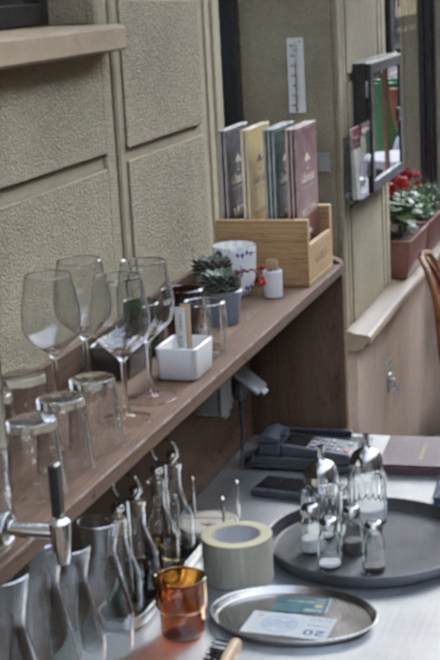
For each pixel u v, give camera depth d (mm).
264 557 2240
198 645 2054
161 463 2295
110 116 2440
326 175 4167
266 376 2963
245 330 2345
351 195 4263
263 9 4104
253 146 2676
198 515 2528
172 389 2023
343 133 4150
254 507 2587
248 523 2312
